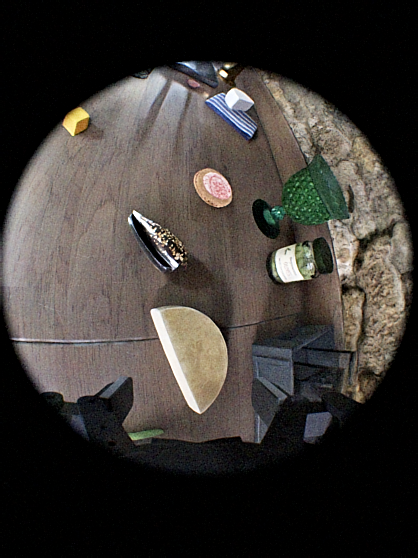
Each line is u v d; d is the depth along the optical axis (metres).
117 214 0.200
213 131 0.346
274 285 0.342
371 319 0.288
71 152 0.173
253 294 0.303
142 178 0.228
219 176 0.297
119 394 0.078
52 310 0.142
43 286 0.141
